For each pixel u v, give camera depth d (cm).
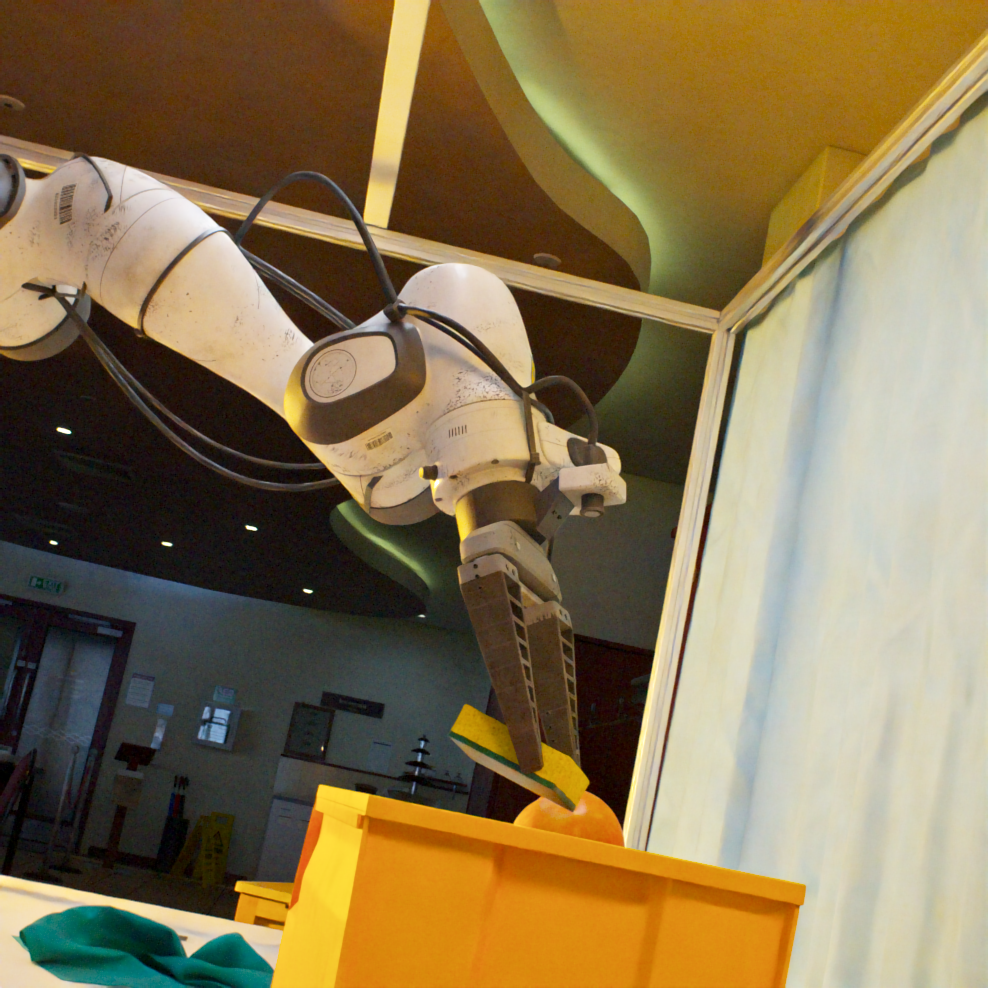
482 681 1503.7
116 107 384.1
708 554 221.3
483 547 97.6
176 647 1470.2
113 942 144.5
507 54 358.7
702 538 377.7
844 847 146.7
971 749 124.4
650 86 359.8
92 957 136.5
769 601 186.9
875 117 352.7
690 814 198.7
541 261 426.9
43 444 860.8
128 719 1452.5
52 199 122.3
